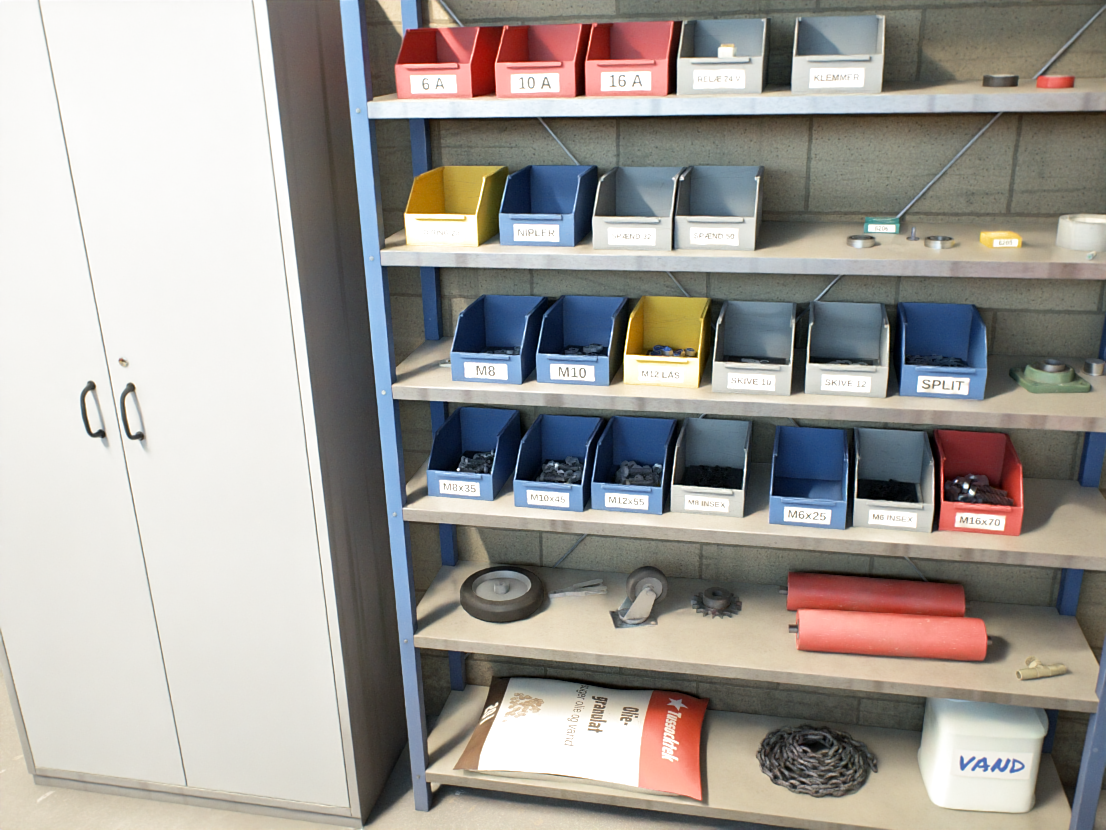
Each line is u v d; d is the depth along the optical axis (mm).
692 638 2304
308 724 2383
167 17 1859
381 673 2542
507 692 2637
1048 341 2182
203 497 2217
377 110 1934
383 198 2372
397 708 2670
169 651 2392
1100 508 2138
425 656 2809
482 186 2050
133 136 1955
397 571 2291
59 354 2164
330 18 2075
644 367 2074
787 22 2068
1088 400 1939
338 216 2159
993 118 2044
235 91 1882
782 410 1979
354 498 2318
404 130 2306
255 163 1924
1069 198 2075
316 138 2038
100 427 2208
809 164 2155
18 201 2055
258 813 2529
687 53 1966
